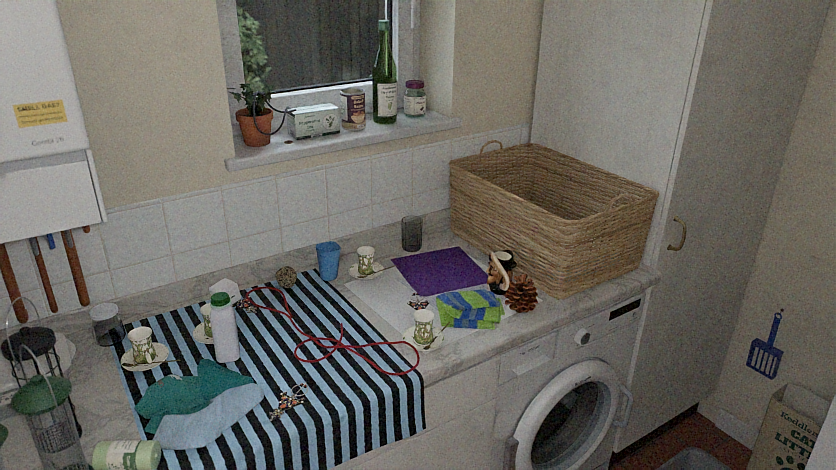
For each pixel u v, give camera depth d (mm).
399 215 1976
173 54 1425
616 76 1795
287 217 1749
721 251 2039
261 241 1732
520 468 1790
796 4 1721
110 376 1382
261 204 1688
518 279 1620
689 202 1806
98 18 1315
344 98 1785
